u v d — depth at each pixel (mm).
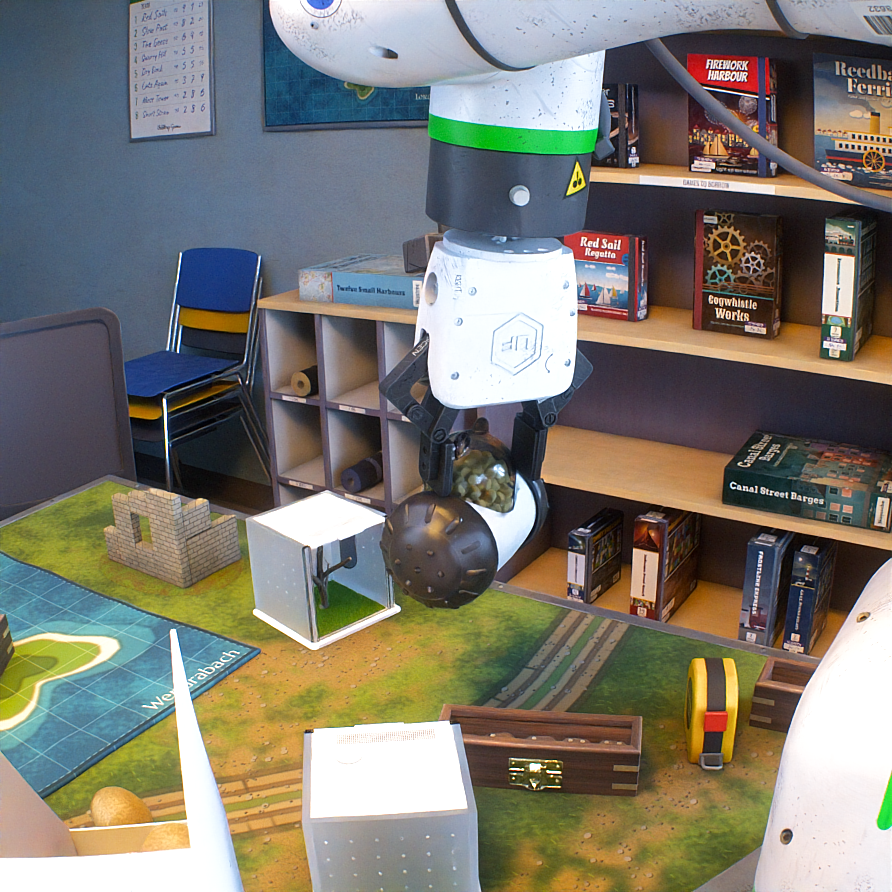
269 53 2929
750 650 897
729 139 2106
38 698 827
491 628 959
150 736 787
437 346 627
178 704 285
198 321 3321
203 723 809
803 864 411
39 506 1256
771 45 2148
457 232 644
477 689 859
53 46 3499
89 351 1945
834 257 1950
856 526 2085
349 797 567
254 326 3179
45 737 769
